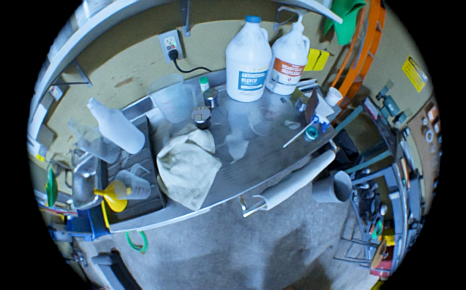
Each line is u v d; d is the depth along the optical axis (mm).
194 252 807
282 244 861
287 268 713
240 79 360
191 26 275
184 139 330
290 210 1026
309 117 391
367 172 857
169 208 277
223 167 339
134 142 303
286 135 395
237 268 743
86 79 175
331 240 808
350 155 1042
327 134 405
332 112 657
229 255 815
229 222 977
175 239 853
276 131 400
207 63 440
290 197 1089
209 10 242
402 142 388
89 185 361
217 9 247
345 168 1224
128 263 558
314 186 1093
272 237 903
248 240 894
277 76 389
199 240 875
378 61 464
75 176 278
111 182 263
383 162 773
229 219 990
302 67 357
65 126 185
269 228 949
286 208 1038
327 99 690
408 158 309
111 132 214
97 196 264
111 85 279
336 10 195
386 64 381
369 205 763
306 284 545
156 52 297
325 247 777
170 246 807
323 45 525
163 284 526
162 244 803
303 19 339
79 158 306
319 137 397
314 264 687
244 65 310
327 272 576
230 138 382
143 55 277
